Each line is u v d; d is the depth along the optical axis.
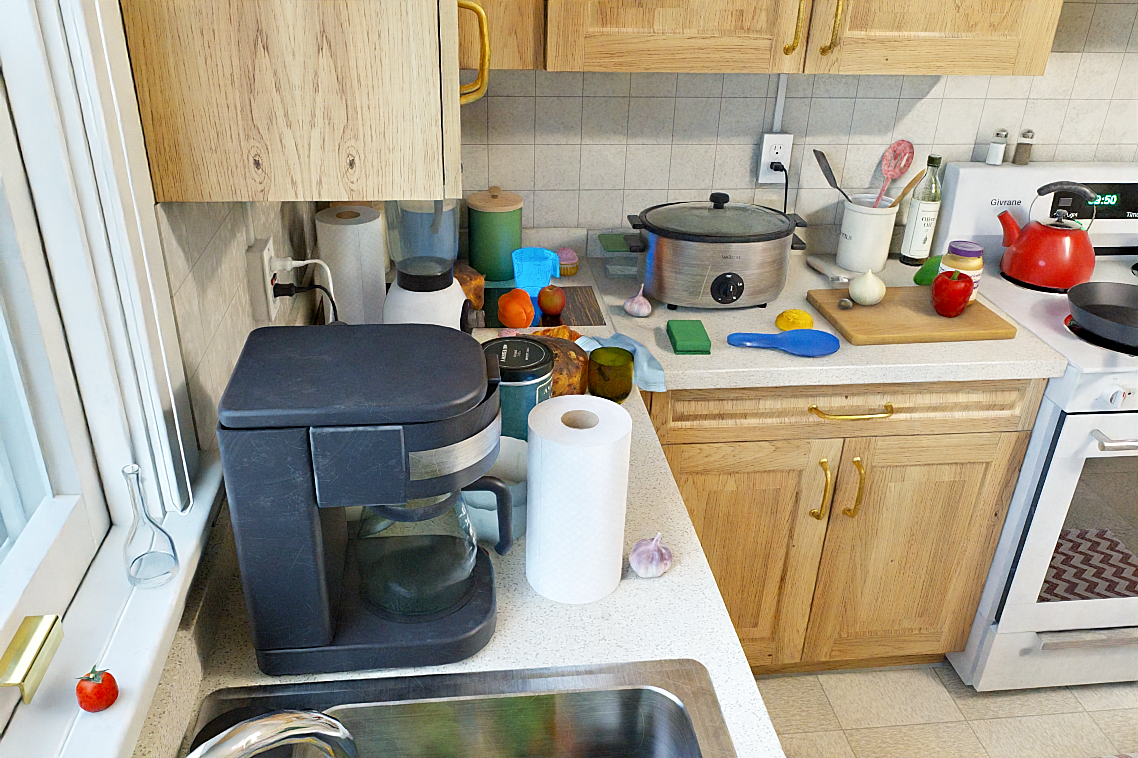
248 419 0.868
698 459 1.869
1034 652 2.143
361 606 1.069
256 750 0.597
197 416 1.090
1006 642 2.117
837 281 2.132
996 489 1.993
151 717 0.887
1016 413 1.908
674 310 1.980
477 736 1.030
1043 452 1.922
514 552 1.235
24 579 0.774
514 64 1.759
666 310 1.979
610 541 1.122
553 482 1.072
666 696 1.021
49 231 0.805
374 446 0.897
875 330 1.860
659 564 1.176
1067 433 1.851
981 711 2.198
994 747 2.104
